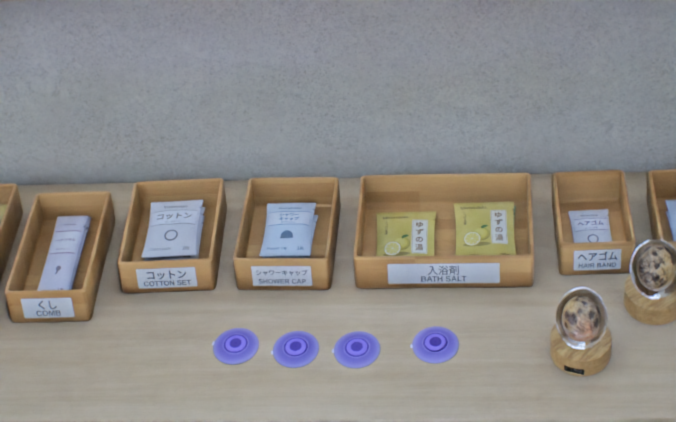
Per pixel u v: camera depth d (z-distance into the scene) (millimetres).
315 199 2093
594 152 2100
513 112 2074
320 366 1875
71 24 2048
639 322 1889
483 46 2022
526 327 1897
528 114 2074
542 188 2097
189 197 2107
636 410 1781
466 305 1935
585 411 1786
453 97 2068
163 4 2021
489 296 1944
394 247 2009
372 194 2084
